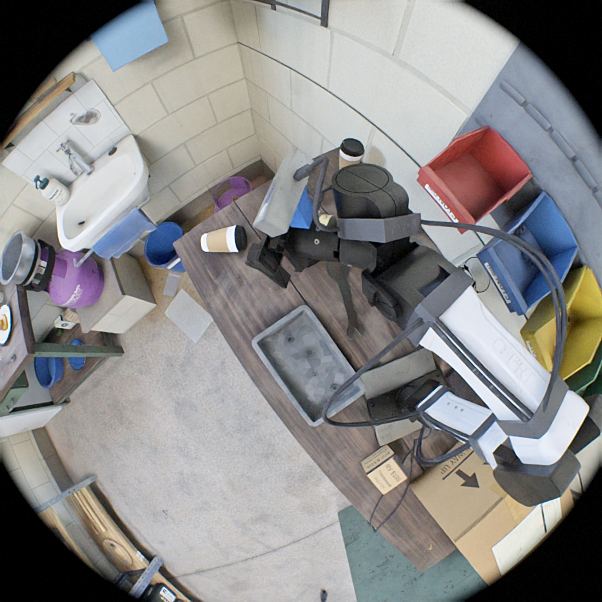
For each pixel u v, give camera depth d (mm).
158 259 1345
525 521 234
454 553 492
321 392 533
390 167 568
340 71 432
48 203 649
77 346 950
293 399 500
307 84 565
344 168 210
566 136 152
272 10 377
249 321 564
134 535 1085
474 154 309
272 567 1083
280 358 547
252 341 522
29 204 568
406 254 254
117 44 304
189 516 1162
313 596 1010
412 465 493
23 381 722
